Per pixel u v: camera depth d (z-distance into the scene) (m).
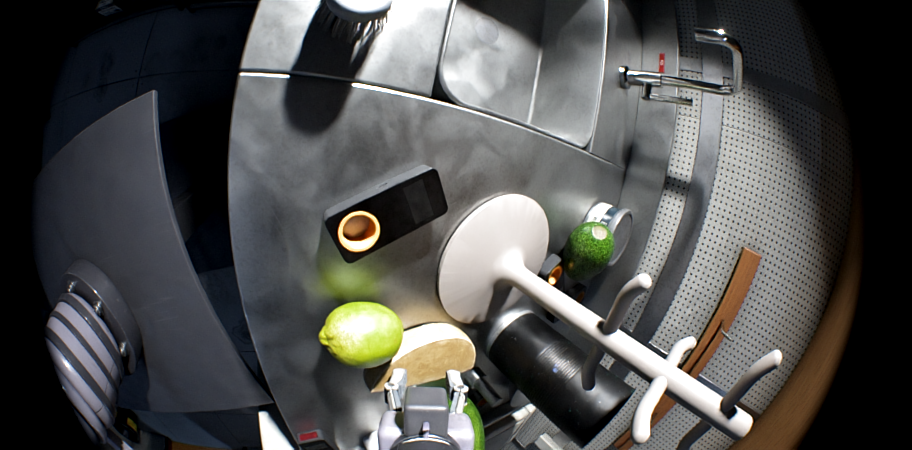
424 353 0.240
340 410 0.249
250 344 0.987
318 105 0.150
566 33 0.325
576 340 0.484
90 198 0.093
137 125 0.131
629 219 0.350
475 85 0.339
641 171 0.381
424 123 0.194
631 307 0.400
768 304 0.159
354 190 0.184
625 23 0.291
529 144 0.257
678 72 0.288
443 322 0.279
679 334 0.305
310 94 0.145
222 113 0.667
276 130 0.141
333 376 0.227
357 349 0.166
